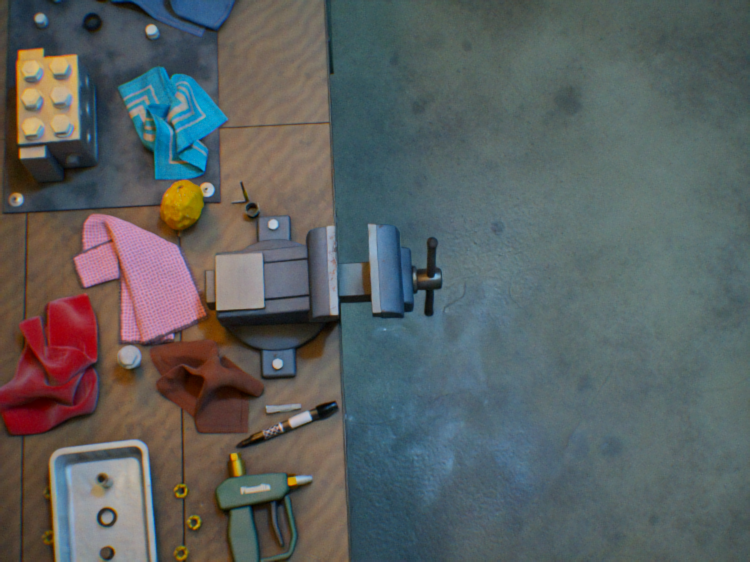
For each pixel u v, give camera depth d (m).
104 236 1.880
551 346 2.760
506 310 2.781
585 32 2.950
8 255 1.880
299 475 1.779
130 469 1.796
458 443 2.707
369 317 2.777
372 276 1.732
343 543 1.773
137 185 1.903
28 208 1.894
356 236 2.824
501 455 2.700
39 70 1.815
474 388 2.737
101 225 1.873
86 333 1.823
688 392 2.734
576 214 2.837
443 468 2.693
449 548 2.651
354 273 1.788
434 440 2.708
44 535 1.770
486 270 2.804
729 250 2.815
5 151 1.918
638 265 2.806
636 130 2.887
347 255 2.813
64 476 1.788
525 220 2.833
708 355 2.755
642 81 2.918
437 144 2.879
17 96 1.818
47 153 1.811
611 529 2.660
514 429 2.714
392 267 1.740
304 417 1.801
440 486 2.684
